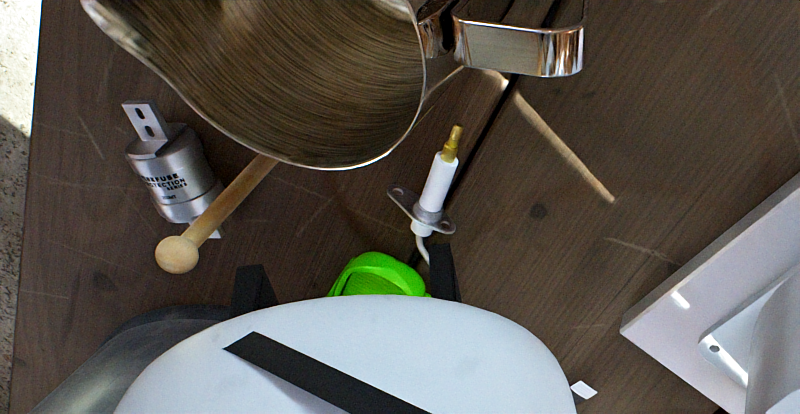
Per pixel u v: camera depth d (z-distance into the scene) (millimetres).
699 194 353
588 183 357
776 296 353
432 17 209
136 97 358
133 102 342
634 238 374
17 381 512
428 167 362
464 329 131
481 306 415
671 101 326
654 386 438
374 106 270
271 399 114
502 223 378
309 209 388
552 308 410
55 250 429
